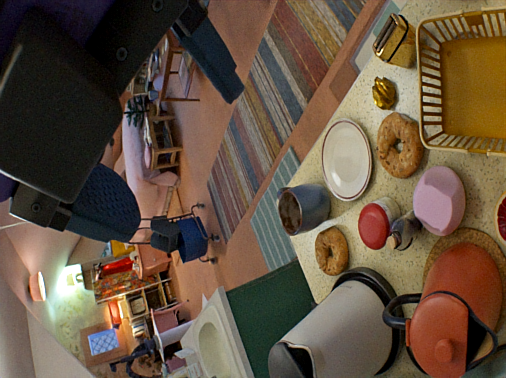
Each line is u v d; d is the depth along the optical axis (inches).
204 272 144.87
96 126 2.64
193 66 111.57
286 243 83.95
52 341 73.14
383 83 16.70
